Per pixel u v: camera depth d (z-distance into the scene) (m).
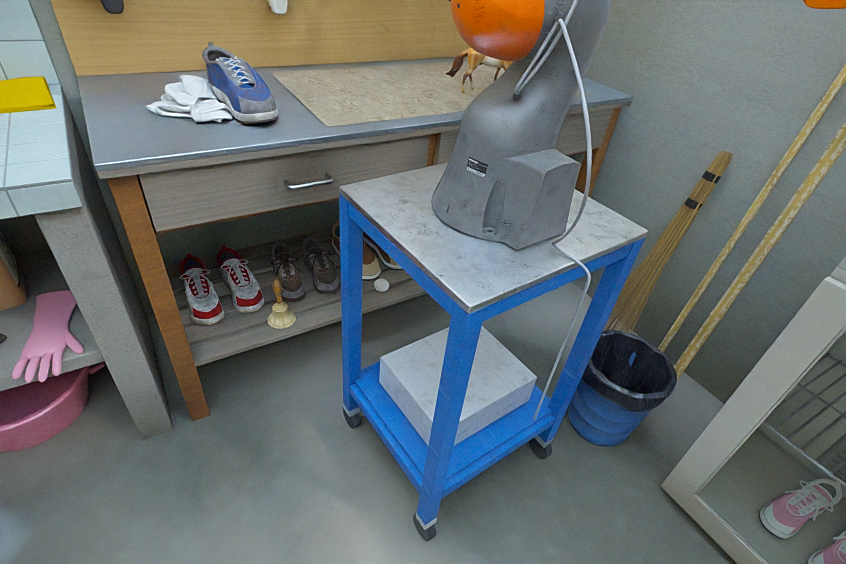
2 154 0.910
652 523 1.298
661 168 1.621
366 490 1.292
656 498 1.356
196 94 1.149
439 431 0.922
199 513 1.207
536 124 0.766
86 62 1.206
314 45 1.461
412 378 1.197
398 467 1.353
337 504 1.256
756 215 1.408
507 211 0.825
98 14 1.165
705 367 1.676
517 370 1.251
